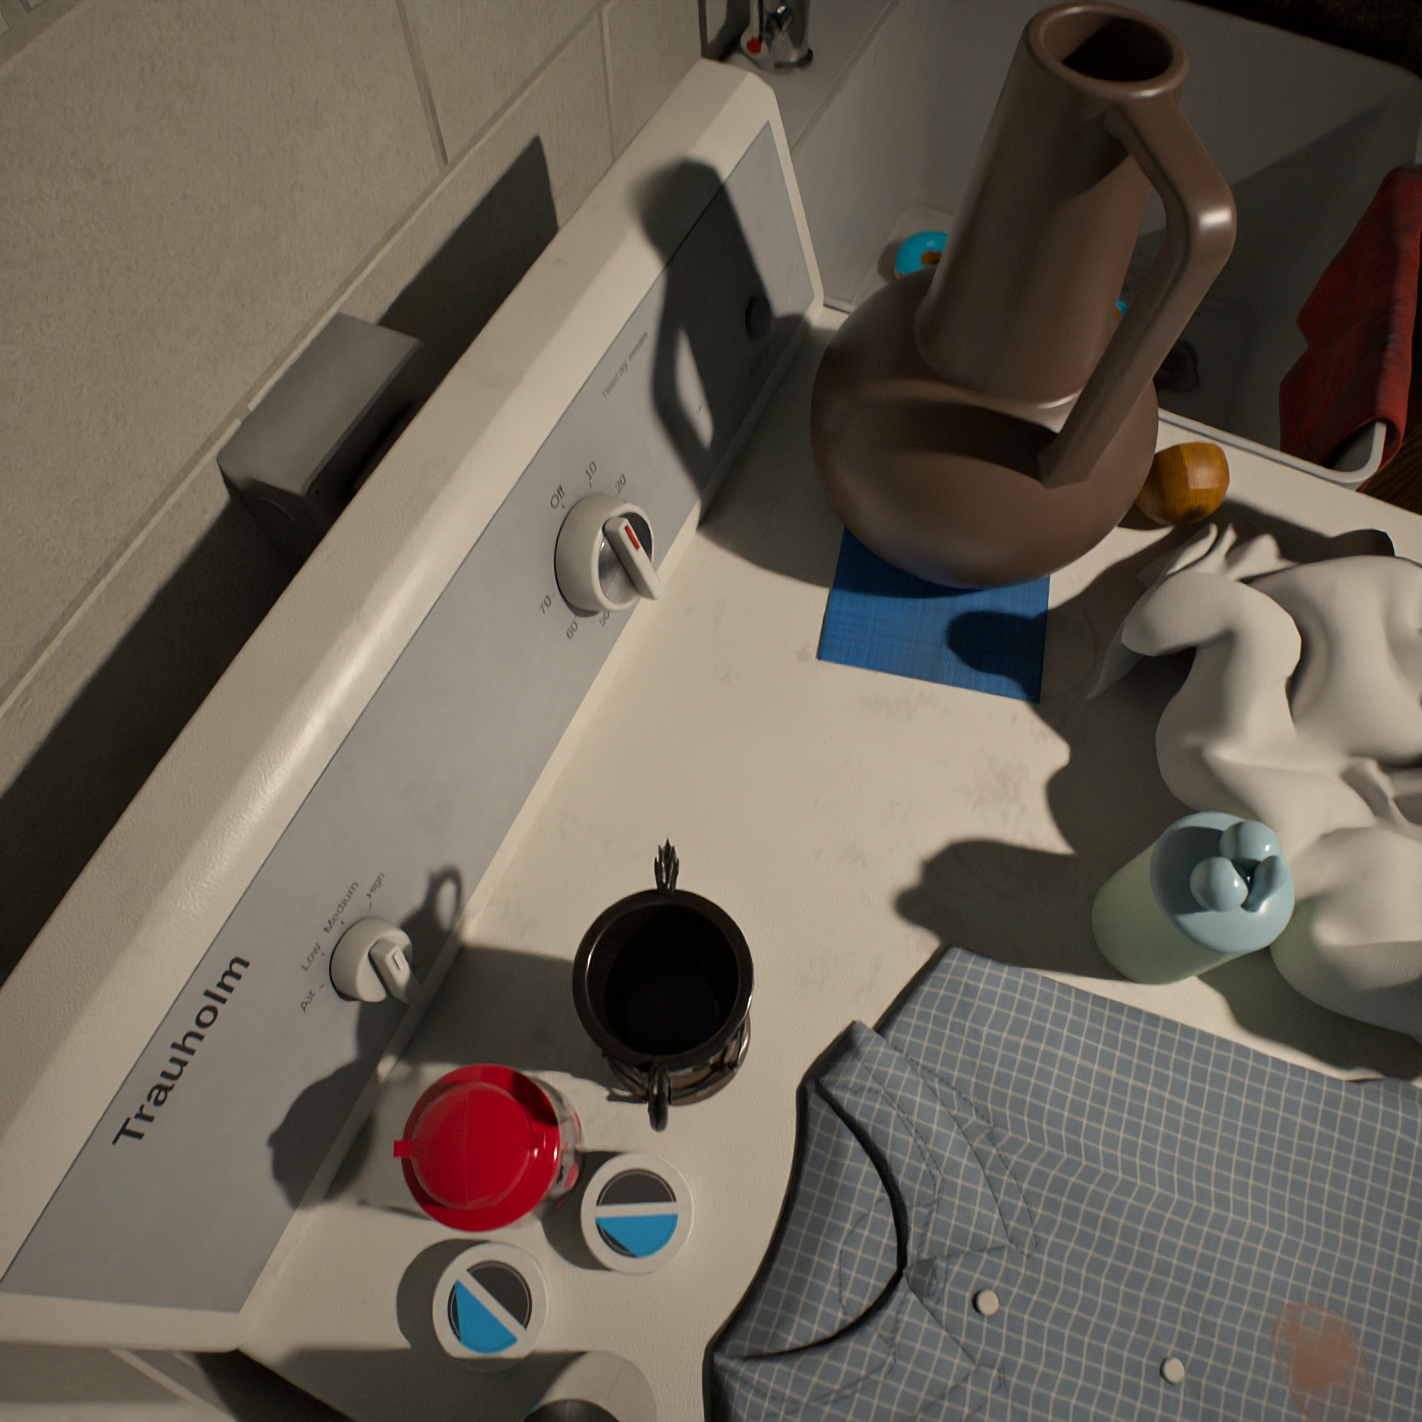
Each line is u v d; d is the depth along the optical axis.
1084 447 0.459
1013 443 0.483
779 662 0.567
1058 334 0.448
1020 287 0.430
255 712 0.383
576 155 0.735
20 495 0.414
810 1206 0.444
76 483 0.439
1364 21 0.911
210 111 0.425
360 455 0.540
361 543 0.417
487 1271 0.419
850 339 0.530
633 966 0.431
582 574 0.481
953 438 0.488
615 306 0.487
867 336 0.520
